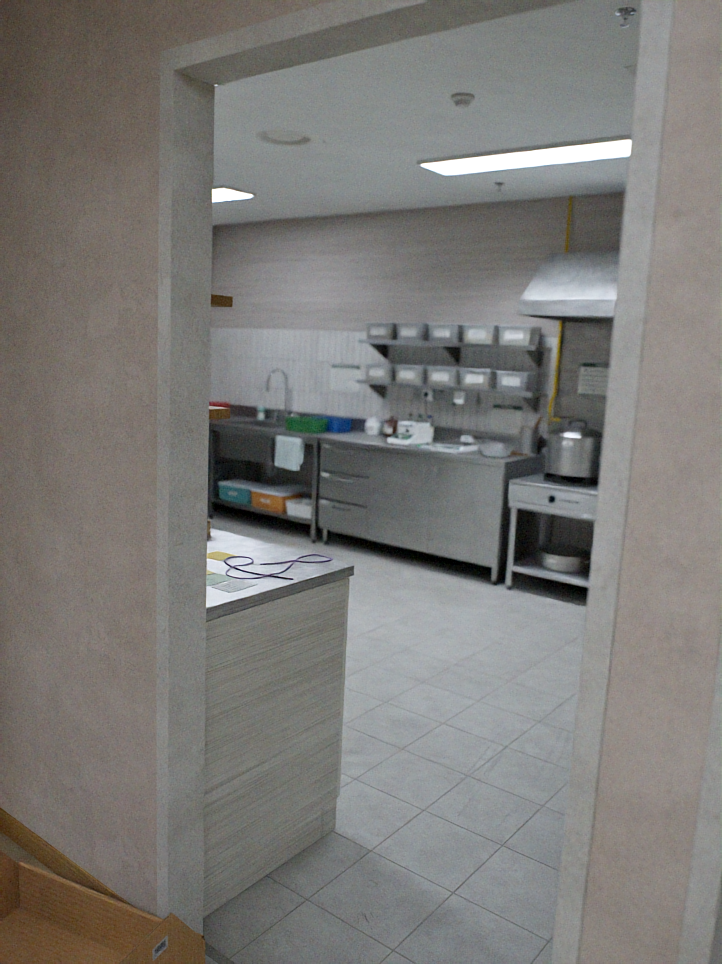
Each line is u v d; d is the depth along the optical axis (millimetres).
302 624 2313
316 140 4308
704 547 1101
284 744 2322
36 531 2169
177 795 1936
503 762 3059
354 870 2379
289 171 5106
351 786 2842
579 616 4852
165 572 1827
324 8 1393
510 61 3010
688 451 1101
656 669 1160
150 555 1868
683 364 1094
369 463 5930
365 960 2023
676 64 1058
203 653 1942
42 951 1989
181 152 1690
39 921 2093
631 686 1185
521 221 5684
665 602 1142
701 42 1036
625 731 1198
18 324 2121
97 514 1983
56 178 1950
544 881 2365
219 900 2189
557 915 1291
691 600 1119
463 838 2563
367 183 5367
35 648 2237
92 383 1941
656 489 1134
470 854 2481
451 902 2256
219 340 7710
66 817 2230
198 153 1726
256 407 7451
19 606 2268
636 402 1132
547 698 3657
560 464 5128
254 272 7335
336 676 2480
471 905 2247
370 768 2972
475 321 5992
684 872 1163
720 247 1049
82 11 1824
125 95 1759
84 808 2166
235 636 2100
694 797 1143
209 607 2014
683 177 1068
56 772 2237
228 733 2128
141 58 1714
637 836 1202
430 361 6271
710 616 1105
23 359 2123
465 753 3116
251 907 2198
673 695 1148
